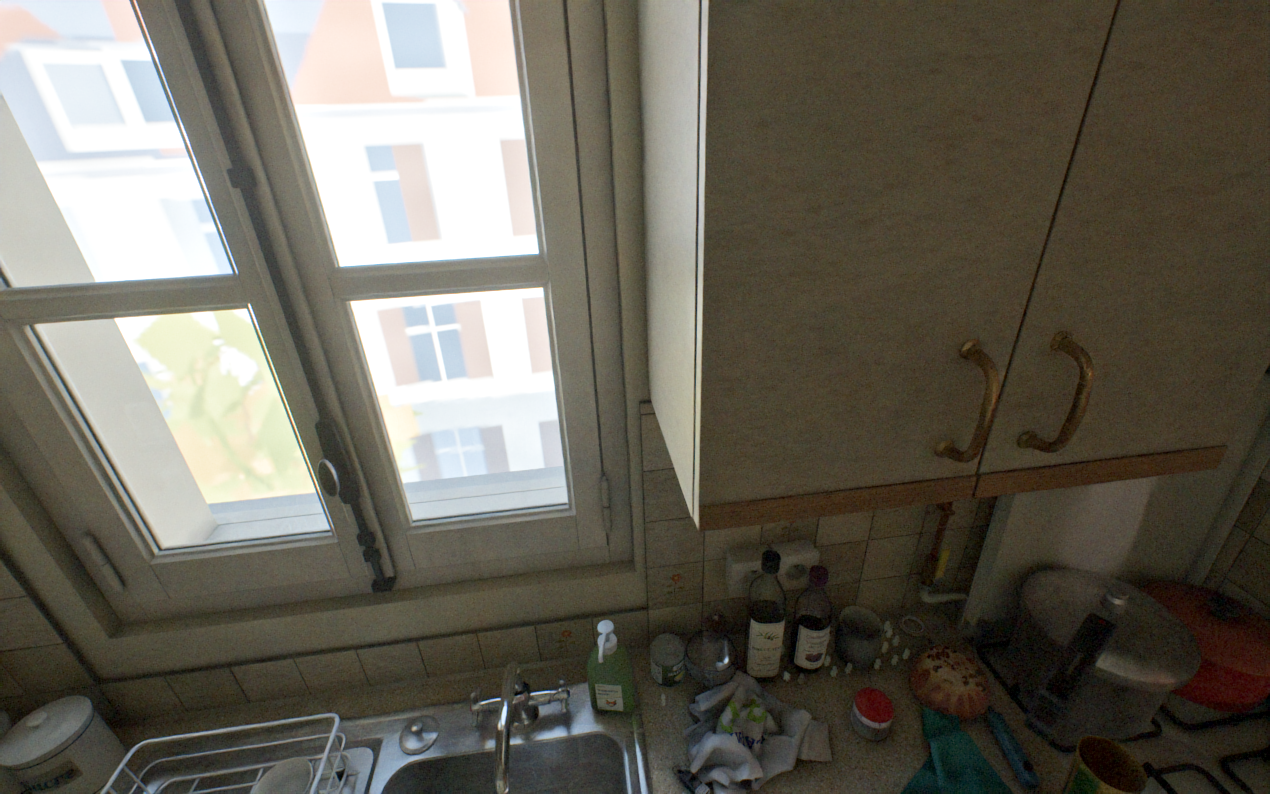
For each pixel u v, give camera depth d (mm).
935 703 942
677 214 507
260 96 631
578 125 694
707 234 426
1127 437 586
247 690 999
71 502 831
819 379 500
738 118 391
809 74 385
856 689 1004
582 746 957
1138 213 468
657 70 537
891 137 412
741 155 403
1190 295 514
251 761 929
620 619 1048
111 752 906
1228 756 903
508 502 1246
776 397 502
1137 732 904
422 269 746
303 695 1024
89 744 870
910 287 470
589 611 1044
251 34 605
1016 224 457
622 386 870
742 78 380
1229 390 575
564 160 706
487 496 1269
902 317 482
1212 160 455
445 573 993
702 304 452
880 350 495
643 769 890
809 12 367
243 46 609
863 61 385
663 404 705
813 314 469
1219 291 516
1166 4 396
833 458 544
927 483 571
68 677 929
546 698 949
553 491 1277
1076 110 421
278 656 988
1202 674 930
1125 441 588
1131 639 860
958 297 481
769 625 943
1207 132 444
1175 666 829
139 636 926
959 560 1105
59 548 848
